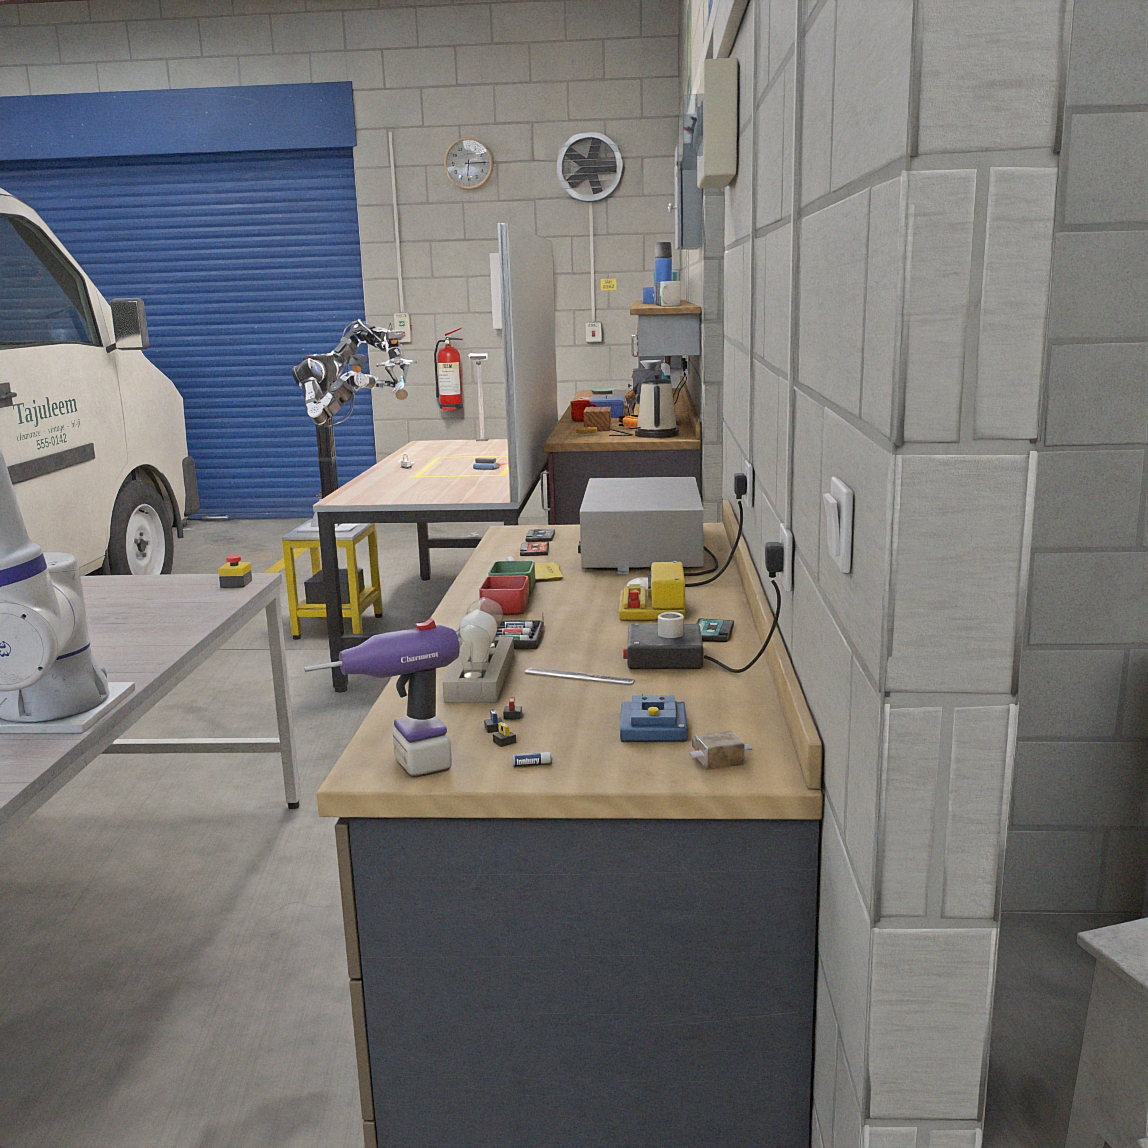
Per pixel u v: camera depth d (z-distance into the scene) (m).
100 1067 2.168
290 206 6.981
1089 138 2.153
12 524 1.804
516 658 1.778
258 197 6.988
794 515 1.526
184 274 7.130
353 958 1.393
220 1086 2.106
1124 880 2.559
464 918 1.364
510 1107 1.433
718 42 2.541
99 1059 2.191
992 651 0.943
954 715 0.961
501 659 1.679
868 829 1.032
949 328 0.875
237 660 4.573
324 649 4.681
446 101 6.611
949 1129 1.073
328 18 6.534
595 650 1.806
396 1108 1.445
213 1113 2.036
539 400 4.639
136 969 2.482
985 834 0.987
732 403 2.651
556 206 6.726
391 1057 1.425
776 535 1.750
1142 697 2.441
